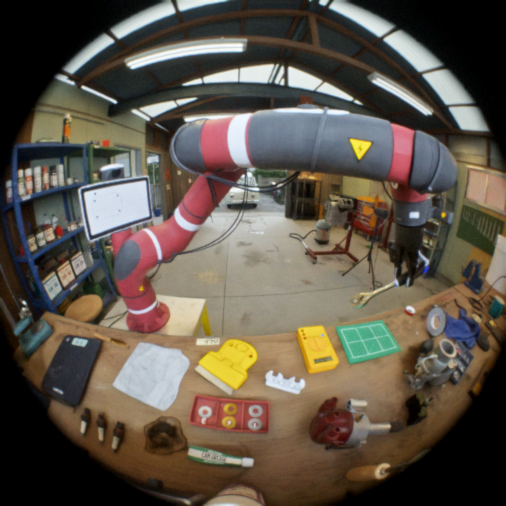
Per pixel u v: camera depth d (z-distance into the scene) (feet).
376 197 6.109
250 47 4.883
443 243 6.529
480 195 3.603
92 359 0.890
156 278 7.320
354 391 0.889
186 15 1.864
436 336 1.111
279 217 18.367
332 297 6.362
